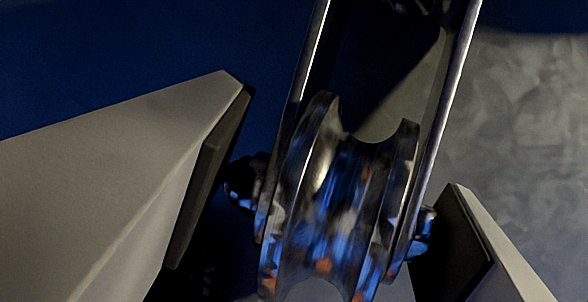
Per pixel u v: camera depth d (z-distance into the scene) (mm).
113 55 99
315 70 80
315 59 77
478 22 105
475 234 81
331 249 78
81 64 99
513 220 120
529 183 118
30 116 101
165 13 98
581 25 108
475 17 79
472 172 115
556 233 122
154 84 102
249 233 113
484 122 112
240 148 107
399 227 83
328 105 75
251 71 103
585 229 123
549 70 110
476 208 92
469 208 90
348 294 80
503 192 117
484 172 115
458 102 110
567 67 110
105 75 100
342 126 84
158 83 102
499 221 120
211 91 66
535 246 123
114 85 101
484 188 117
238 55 102
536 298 68
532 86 111
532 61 109
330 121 77
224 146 62
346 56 104
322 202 74
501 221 120
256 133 107
